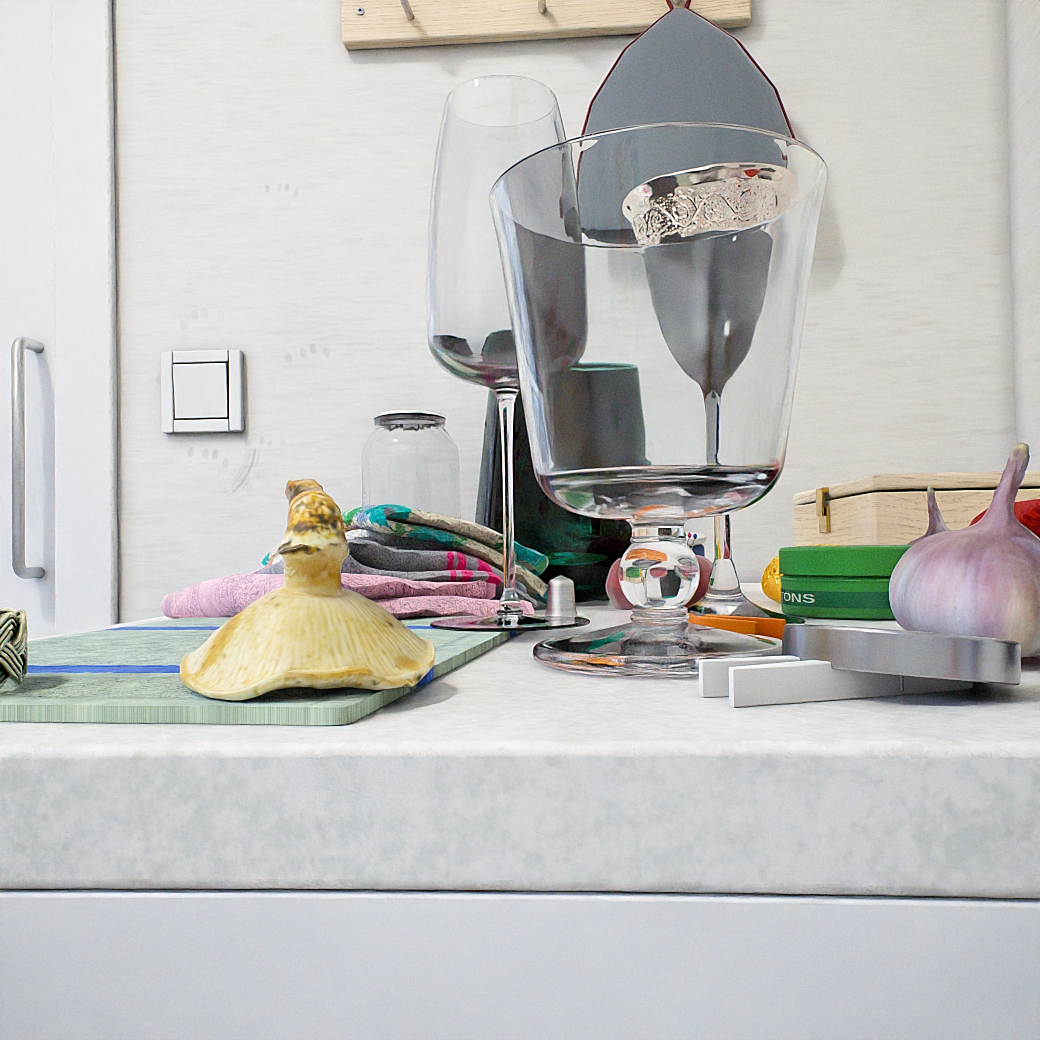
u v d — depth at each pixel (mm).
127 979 192
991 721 202
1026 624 273
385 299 937
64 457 944
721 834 184
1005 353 892
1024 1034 179
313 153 947
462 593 502
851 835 182
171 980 191
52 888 195
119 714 218
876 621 451
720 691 238
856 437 900
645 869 185
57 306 950
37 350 997
